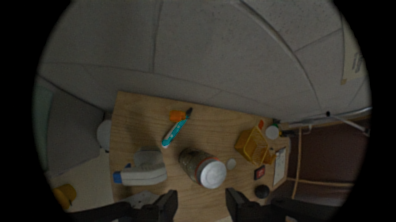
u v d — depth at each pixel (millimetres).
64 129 269
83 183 545
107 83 254
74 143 353
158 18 91
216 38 125
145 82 263
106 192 670
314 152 1169
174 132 342
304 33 75
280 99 321
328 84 155
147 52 151
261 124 559
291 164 1551
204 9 82
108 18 69
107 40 104
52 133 172
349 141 560
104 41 104
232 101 391
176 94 351
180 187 332
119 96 301
